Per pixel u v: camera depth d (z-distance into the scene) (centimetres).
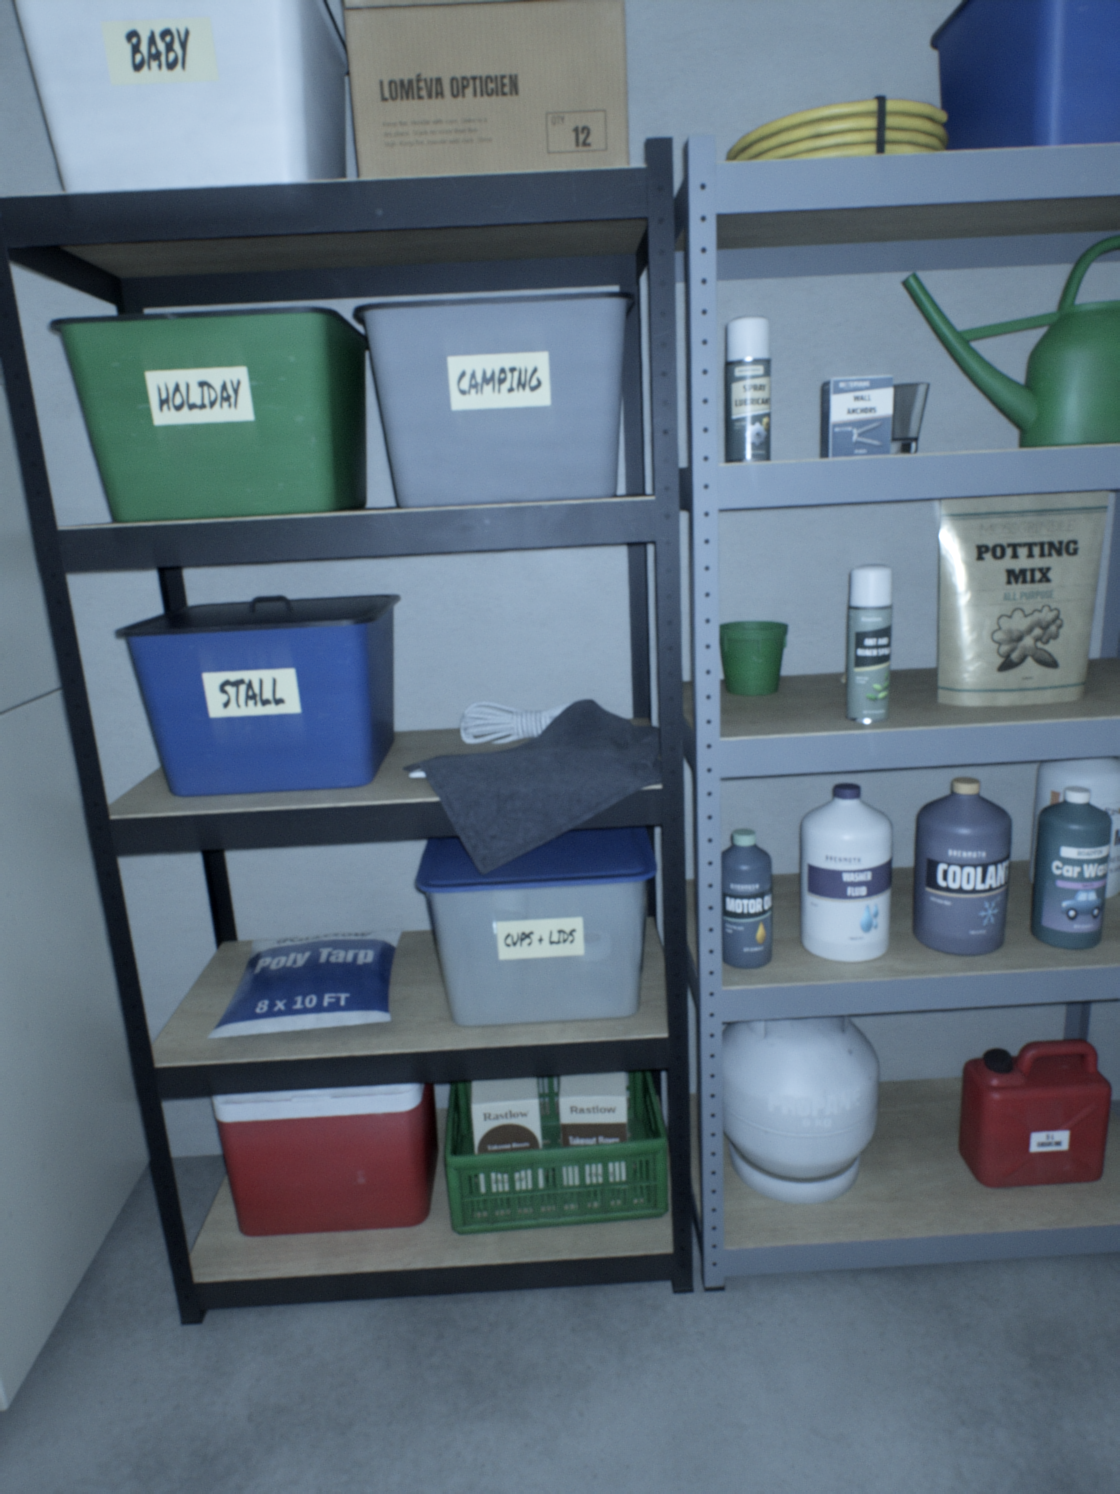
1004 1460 141.4
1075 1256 176.9
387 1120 172.9
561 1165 174.5
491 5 129.9
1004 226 164.6
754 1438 146.5
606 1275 171.9
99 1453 149.4
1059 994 159.9
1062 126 131.3
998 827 158.3
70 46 124.7
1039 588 154.8
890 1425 147.4
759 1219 177.4
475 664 189.6
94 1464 147.7
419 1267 170.7
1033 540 154.2
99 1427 153.6
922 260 172.2
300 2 126.4
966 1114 185.7
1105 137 131.9
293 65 126.9
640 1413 151.3
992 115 143.8
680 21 162.4
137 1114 205.1
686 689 182.5
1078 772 177.9
